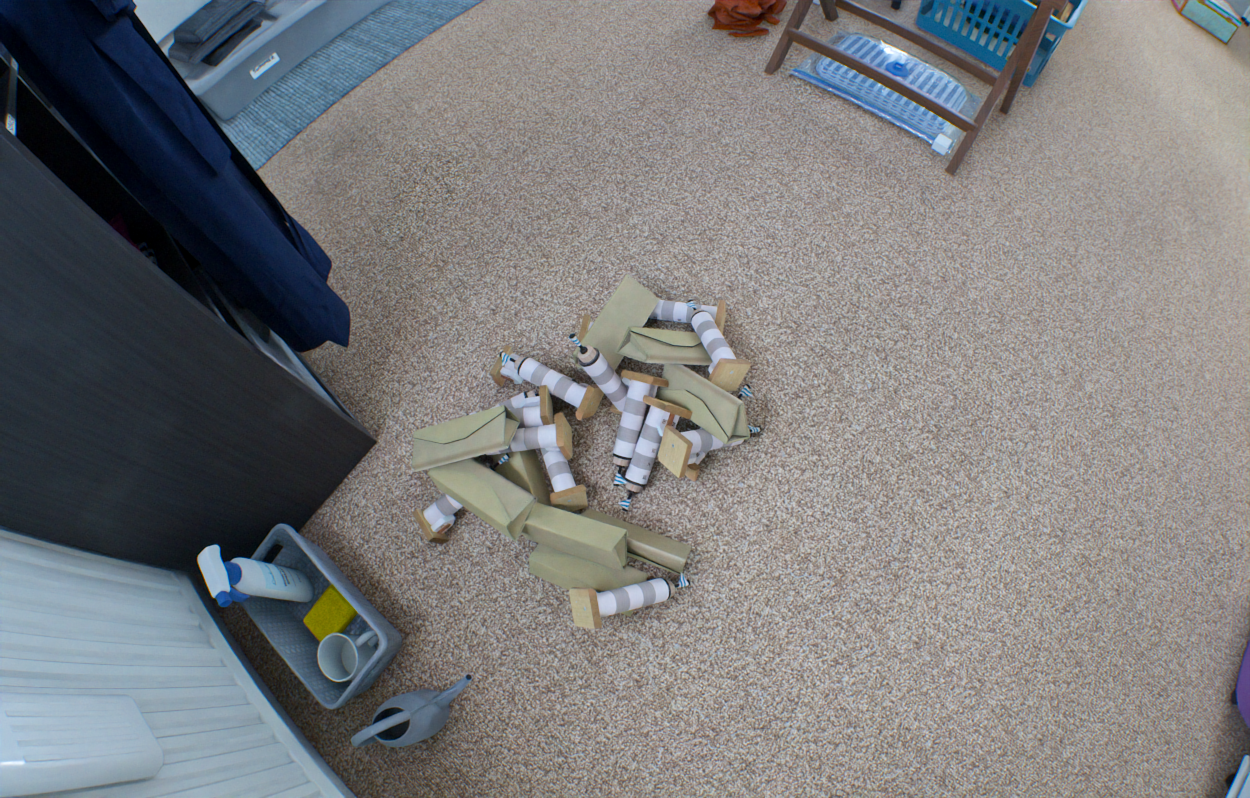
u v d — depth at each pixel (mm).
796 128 1121
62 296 334
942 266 981
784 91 1169
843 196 1047
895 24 1129
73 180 471
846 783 691
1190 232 1012
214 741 462
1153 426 845
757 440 881
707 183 1069
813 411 893
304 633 789
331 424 782
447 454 784
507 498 758
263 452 688
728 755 720
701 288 982
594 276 1001
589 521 762
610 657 778
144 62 347
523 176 1101
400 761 728
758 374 919
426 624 803
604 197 1067
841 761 704
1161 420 847
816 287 973
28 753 211
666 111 1153
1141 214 1030
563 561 796
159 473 541
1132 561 763
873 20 1162
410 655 787
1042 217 1023
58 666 332
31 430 358
